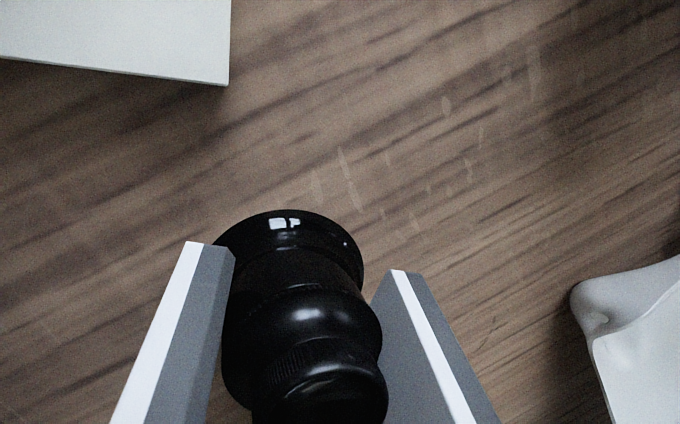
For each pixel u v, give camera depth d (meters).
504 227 0.112
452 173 0.100
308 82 0.082
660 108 0.114
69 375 0.088
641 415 0.127
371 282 0.105
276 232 0.085
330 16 0.078
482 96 0.095
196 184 0.082
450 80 0.091
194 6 0.062
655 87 0.111
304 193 0.090
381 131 0.090
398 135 0.092
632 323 0.105
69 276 0.081
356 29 0.081
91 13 0.058
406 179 0.097
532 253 0.119
